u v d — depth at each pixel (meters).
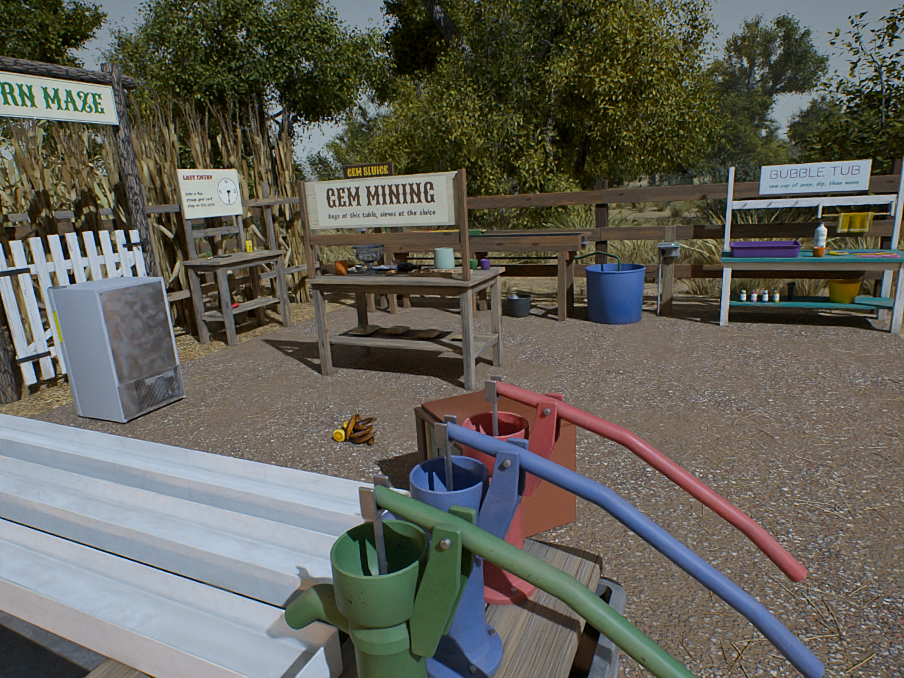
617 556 2.091
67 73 4.419
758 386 3.648
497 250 5.744
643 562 2.050
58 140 5.388
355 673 0.851
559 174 10.207
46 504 1.241
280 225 15.300
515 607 1.018
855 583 1.885
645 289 7.019
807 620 1.743
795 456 2.736
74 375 3.716
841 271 5.216
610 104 10.556
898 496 2.359
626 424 3.204
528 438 0.961
